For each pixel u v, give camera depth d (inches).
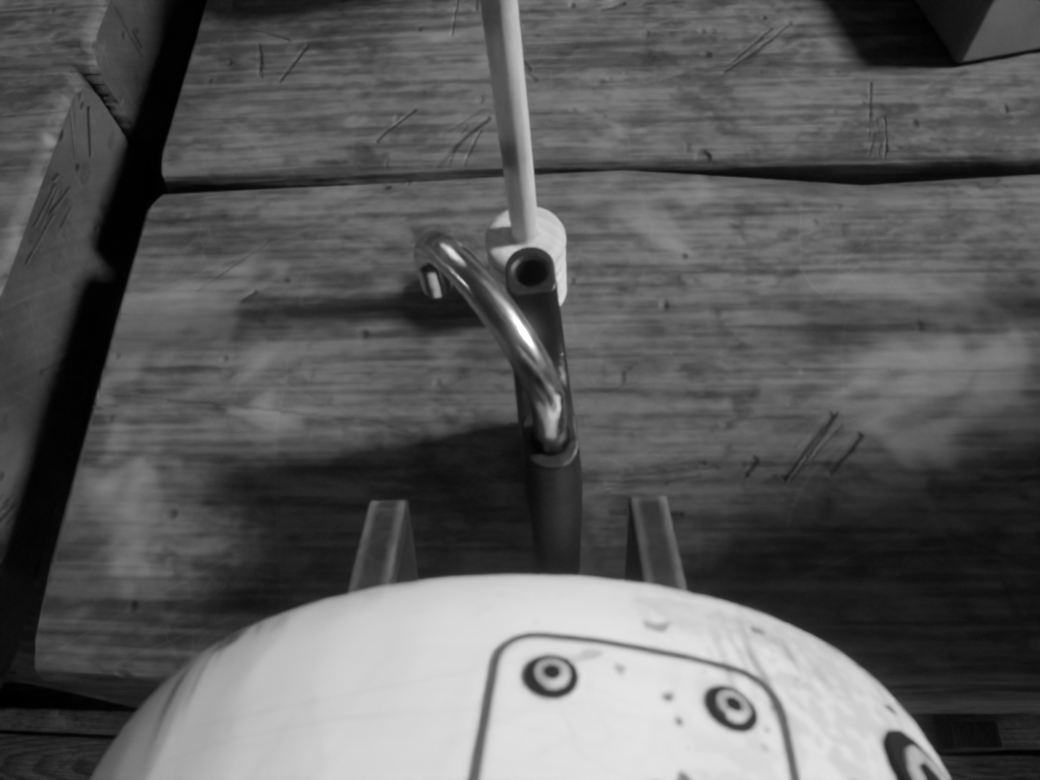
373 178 10.23
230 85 10.69
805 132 9.76
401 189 9.79
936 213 9.13
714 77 10.24
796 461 7.94
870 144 9.64
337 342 8.84
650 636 2.30
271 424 8.45
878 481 7.80
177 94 15.63
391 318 8.93
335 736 2.03
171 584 7.76
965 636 7.12
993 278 8.71
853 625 7.22
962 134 9.62
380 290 9.11
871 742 2.22
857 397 8.20
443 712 2.04
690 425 8.17
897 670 7.12
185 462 8.32
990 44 9.87
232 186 10.29
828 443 8.00
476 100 10.30
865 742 2.20
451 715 2.03
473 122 10.13
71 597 7.76
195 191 10.38
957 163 9.63
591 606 2.40
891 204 9.25
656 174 9.68
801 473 7.88
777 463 7.94
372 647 2.28
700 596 2.62
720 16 10.72
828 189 9.52
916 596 7.30
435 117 10.21
